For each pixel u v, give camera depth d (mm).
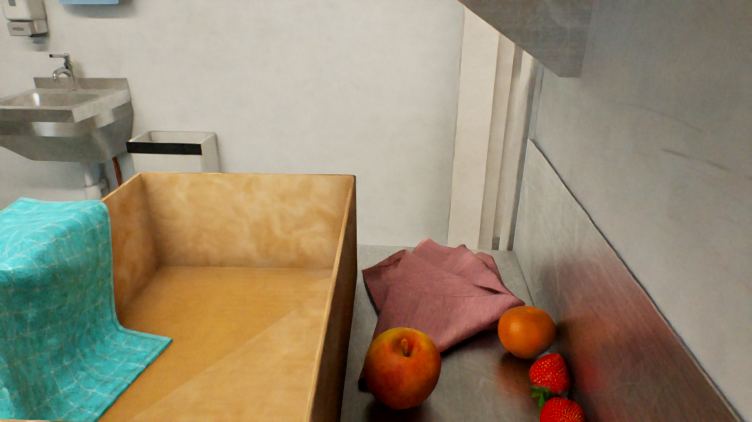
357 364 519
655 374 310
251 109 1963
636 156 355
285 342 542
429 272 637
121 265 590
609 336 382
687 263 286
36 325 439
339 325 429
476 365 517
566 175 514
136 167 1929
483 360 524
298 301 613
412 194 2049
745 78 241
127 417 448
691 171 285
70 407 448
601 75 428
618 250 380
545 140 601
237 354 525
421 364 429
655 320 312
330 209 643
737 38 248
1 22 1914
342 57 1844
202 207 650
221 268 686
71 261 472
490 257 678
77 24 1888
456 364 518
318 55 1849
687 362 275
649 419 315
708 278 265
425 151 1966
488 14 460
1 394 355
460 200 1876
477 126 1751
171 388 481
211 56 1890
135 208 621
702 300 270
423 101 1883
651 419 313
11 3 1783
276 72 1891
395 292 612
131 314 590
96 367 498
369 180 2042
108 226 546
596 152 433
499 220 2176
